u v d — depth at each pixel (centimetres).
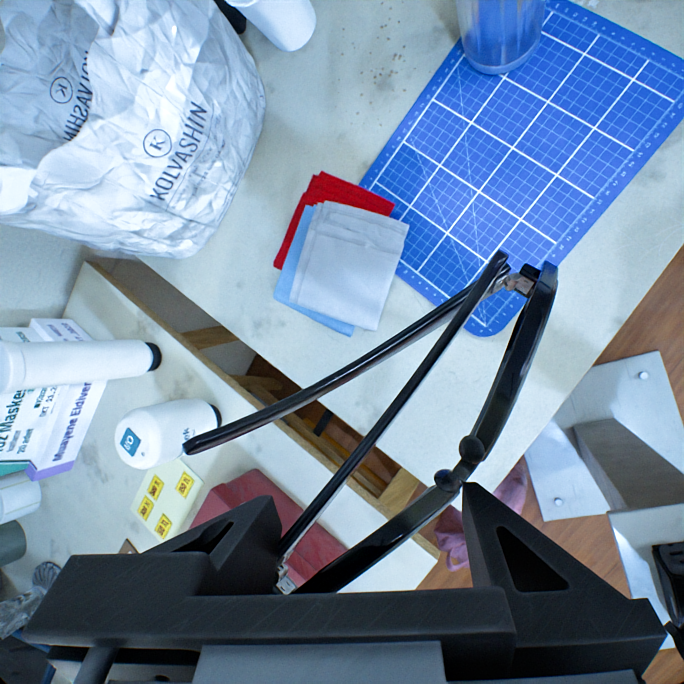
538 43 37.2
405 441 43.6
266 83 49.0
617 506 65.5
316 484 47.8
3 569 74.4
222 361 117.0
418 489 119.8
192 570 7.6
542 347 38.2
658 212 34.4
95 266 62.8
